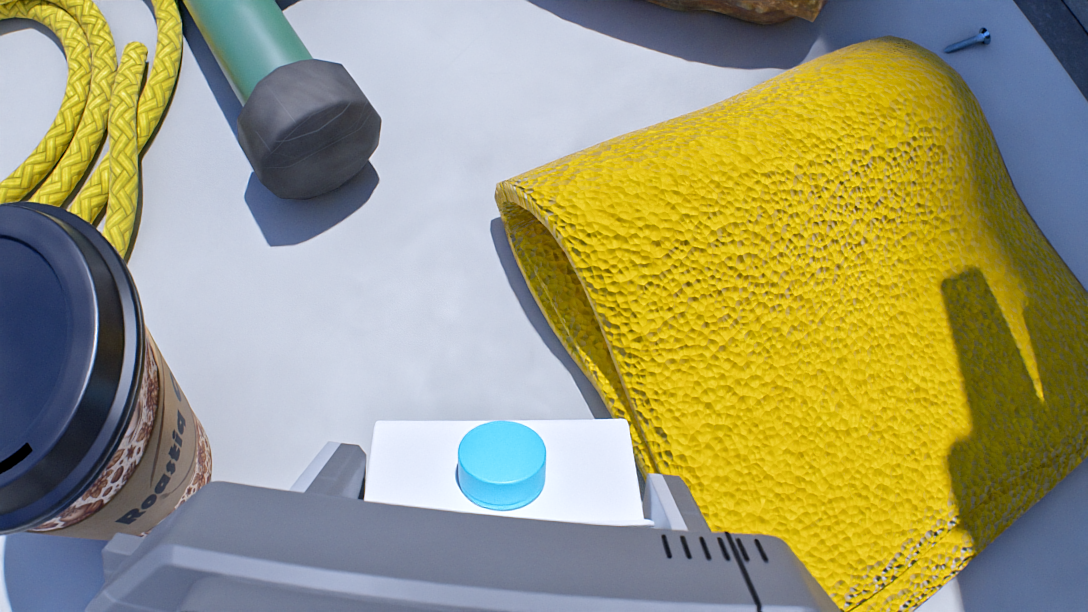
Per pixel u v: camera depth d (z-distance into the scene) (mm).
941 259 307
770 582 121
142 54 339
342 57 353
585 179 286
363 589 112
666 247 280
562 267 305
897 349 293
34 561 264
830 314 295
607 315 278
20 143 331
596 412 298
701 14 371
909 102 306
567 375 303
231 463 284
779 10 347
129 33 355
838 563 263
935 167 309
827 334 293
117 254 197
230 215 321
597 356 291
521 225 314
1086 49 1365
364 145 307
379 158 334
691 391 281
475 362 303
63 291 182
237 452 286
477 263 318
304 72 293
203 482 273
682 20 369
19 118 336
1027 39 381
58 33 344
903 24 377
